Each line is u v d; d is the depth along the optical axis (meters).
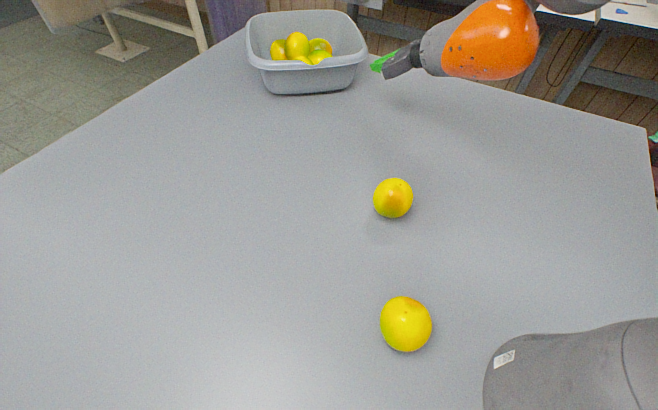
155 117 0.851
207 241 0.615
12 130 1.907
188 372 0.474
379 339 0.508
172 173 0.725
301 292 0.555
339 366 0.483
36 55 2.460
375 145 0.798
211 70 1.004
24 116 1.992
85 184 0.699
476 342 0.508
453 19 0.588
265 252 0.602
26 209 0.654
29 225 0.630
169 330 0.511
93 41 2.619
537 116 0.887
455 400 0.458
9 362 0.477
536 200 0.696
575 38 1.719
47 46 2.552
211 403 0.450
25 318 0.518
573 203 0.693
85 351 0.489
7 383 0.460
